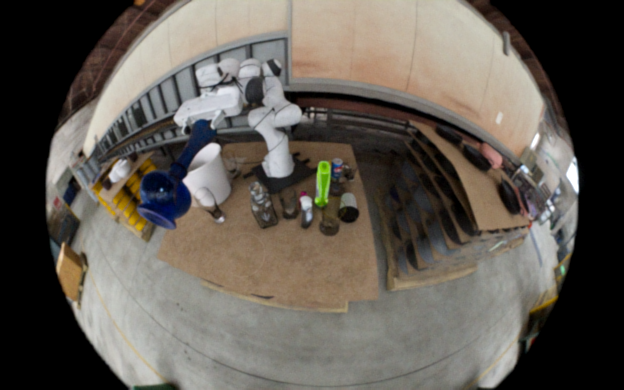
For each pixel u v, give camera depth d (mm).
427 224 763
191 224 633
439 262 723
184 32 598
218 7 473
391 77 1110
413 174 1037
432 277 896
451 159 564
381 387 385
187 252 539
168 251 524
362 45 909
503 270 755
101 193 647
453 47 541
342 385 458
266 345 698
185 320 687
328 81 1264
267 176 843
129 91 902
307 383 483
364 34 807
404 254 976
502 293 551
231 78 306
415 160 984
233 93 276
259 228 644
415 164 996
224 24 707
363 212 711
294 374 540
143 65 679
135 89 946
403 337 687
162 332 503
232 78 307
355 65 1094
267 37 924
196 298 859
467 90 856
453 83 888
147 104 1311
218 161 621
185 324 660
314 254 577
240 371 496
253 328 783
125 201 824
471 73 660
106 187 633
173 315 676
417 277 920
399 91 1200
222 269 516
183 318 693
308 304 839
